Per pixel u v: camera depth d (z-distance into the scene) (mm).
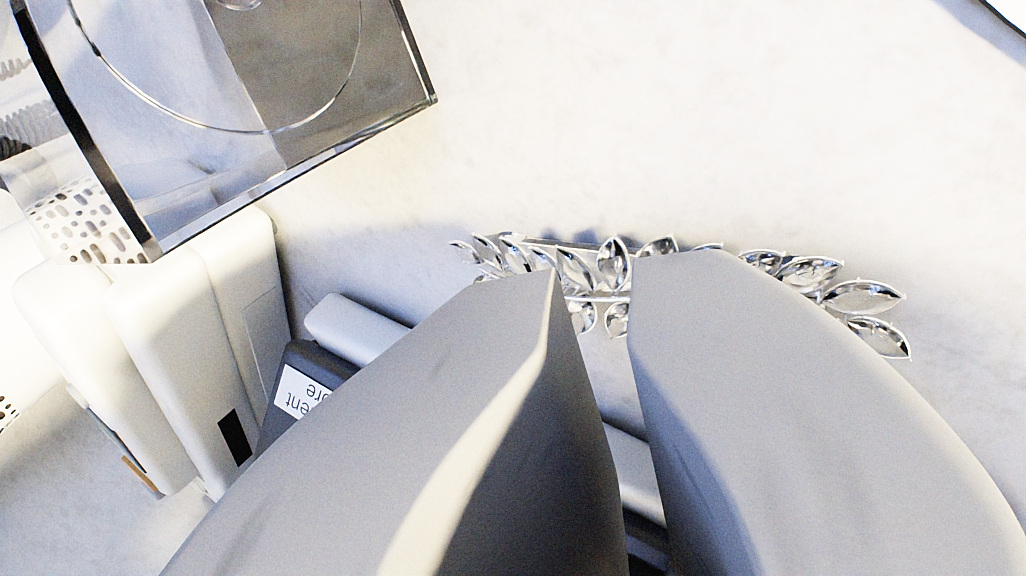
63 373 181
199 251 175
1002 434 102
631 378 151
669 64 97
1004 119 73
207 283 180
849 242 98
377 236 174
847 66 82
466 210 146
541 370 58
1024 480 104
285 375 195
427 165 144
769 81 90
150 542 281
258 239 193
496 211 140
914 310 98
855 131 87
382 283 189
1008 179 77
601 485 85
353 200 169
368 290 196
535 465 59
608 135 112
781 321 52
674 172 109
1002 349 93
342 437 52
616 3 95
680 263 70
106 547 271
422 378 59
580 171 120
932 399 107
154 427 209
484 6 108
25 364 245
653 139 107
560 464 64
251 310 209
